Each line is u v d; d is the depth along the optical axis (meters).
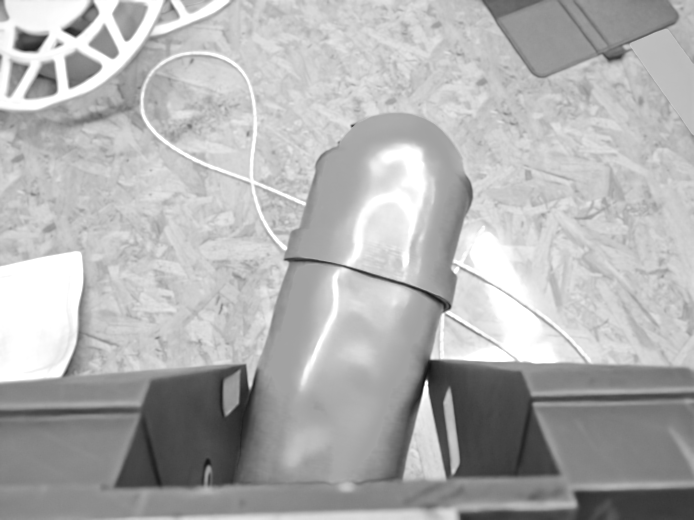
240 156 0.452
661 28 0.494
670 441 0.078
